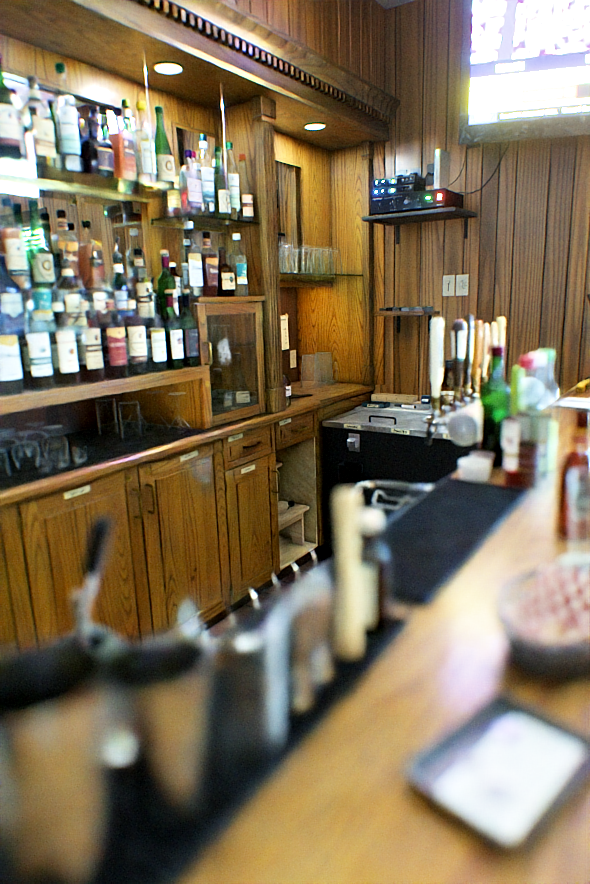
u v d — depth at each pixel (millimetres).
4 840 401
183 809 492
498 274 3336
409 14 3317
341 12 3012
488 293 3386
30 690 450
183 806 491
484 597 883
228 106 2812
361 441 3253
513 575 948
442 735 587
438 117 3343
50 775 381
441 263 3498
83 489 2117
